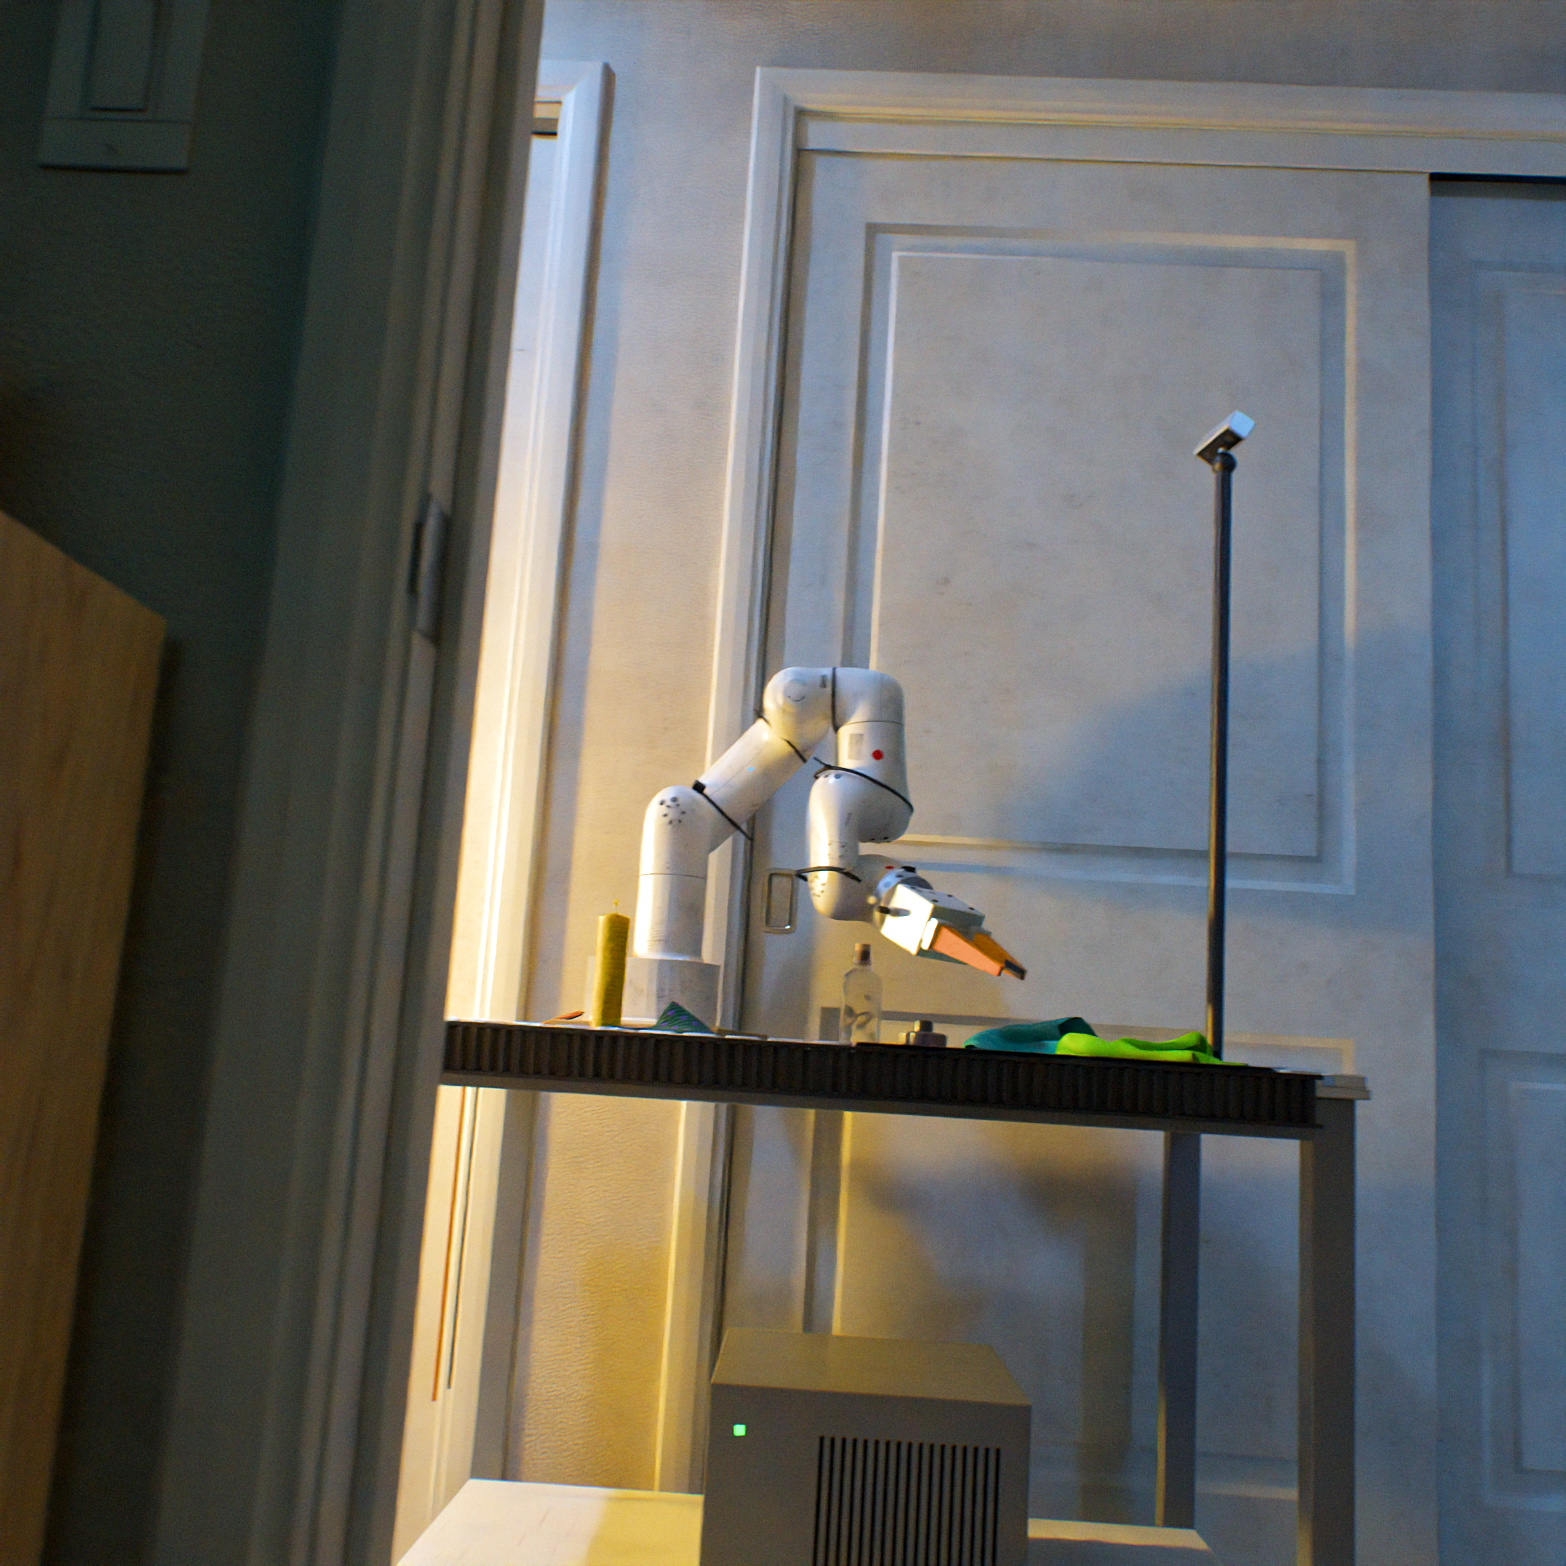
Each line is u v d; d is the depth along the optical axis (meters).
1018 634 2.160
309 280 0.710
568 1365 2.004
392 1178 0.692
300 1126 0.647
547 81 2.299
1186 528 2.177
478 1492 1.812
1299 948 2.071
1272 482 2.184
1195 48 2.285
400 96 0.725
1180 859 2.105
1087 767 2.125
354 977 0.661
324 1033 0.657
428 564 0.707
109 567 0.706
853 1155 2.049
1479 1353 2.015
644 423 2.218
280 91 0.744
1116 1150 2.038
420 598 0.697
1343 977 2.063
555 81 2.299
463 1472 1.971
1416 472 2.176
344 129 0.722
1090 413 2.211
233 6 0.753
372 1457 0.672
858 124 2.289
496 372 0.769
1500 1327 2.027
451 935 0.787
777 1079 1.361
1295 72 2.273
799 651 2.165
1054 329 2.235
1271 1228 2.014
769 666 2.163
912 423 2.218
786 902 2.120
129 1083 0.666
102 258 0.733
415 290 0.713
